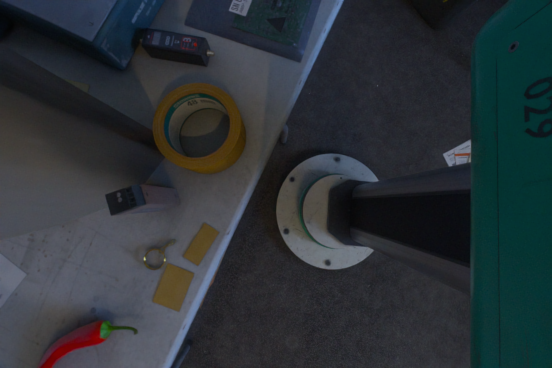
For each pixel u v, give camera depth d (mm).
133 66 315
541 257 71
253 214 1030
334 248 898
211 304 984
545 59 75
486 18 1180
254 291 996
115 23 266
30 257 285
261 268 1007
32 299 280
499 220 85
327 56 1121
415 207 481
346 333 994
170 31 322
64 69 311
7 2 254
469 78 1141
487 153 94
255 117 314
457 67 1144
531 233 74
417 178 491
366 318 1003
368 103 1105
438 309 1020
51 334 277
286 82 321
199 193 301
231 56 322
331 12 336
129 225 293
